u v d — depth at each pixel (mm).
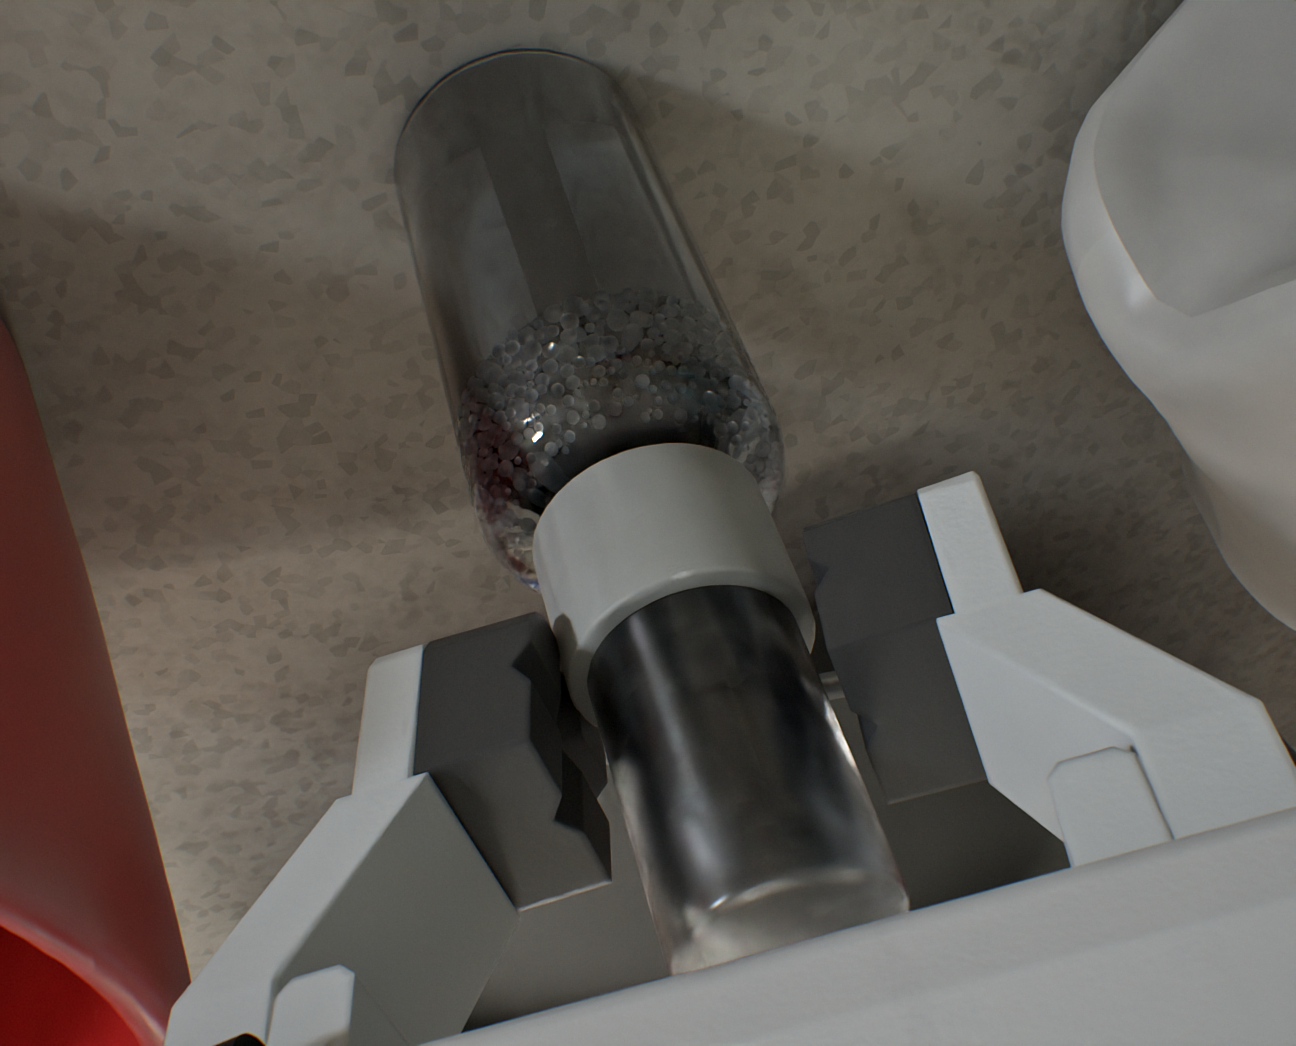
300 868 115
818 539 125
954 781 124
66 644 141
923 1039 78
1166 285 174
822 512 247
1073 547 269
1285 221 169
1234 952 76
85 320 191
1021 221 216
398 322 202
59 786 123
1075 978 78
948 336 228
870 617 116
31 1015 166
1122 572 277
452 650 130
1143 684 101
